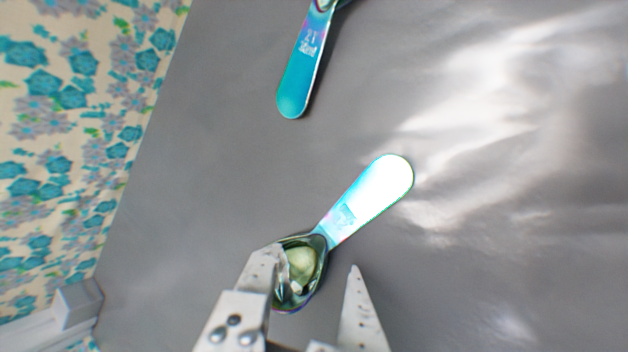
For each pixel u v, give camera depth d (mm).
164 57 236
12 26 161
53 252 282
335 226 157
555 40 117
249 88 201
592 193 115
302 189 184
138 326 300
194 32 225
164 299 272
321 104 173
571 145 117
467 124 135
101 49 200
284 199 192
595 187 114
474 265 138
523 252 127
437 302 147
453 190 140
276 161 193
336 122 169
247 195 209
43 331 307
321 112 173
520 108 124
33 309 312
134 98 240
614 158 111
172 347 271
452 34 135
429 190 145
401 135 150
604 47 110
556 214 121
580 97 114
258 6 191
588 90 113
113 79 219
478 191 135
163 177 259
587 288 117
